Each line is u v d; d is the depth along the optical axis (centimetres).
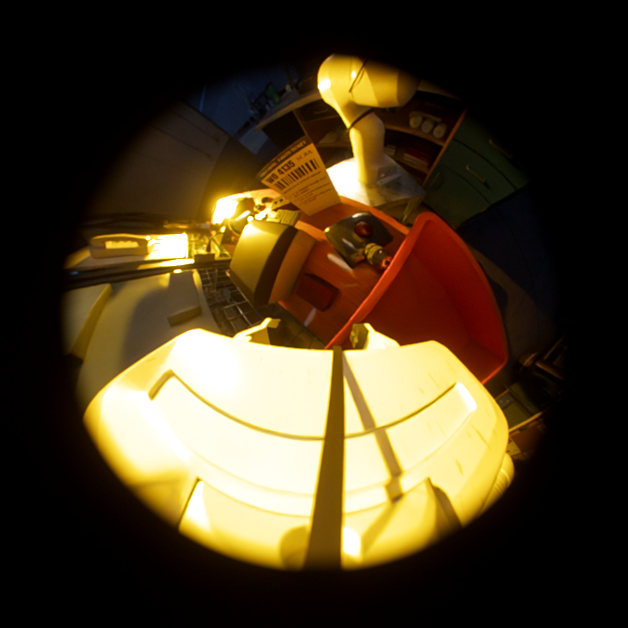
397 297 20.2
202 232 56.5
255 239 16.3
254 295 18.9
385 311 22.3
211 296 180.0
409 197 16.2
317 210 20.3
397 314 21.2
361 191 23.8
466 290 6.5
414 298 18.3
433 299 15.8
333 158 41.7
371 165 11.0
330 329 29.6
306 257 25.4
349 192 25.9
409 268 17.1
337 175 22.9
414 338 20.2
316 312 29.8
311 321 31.3
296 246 19.5
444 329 15.3
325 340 31.2
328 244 23.3
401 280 18.8
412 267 16.6
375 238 16.4
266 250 15.8
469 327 9.1
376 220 15.0
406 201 19.2
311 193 13.5
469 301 6.7
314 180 9.8
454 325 13.3
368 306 12.0
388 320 22.5
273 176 6.8
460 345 12.3
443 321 15.2
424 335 18.7
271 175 6.5
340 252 20.6
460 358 11.2
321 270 26.1
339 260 23.6
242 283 19.8
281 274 22.0
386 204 23.2
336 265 24.3
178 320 10.4
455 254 5.2
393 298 20.7
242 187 85.8
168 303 8.5
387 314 22.2
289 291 29.6
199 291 19.5
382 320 23.1
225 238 36.2
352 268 21.6
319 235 23.3
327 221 21.3
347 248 19.2
